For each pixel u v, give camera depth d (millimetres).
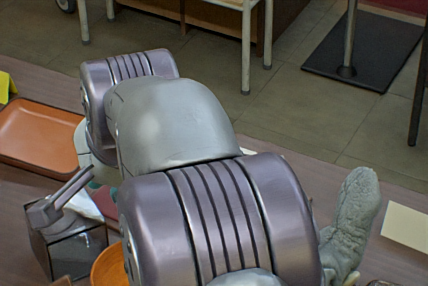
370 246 1224
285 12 3208
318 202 1287
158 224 438
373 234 1241
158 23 3302
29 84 1498
